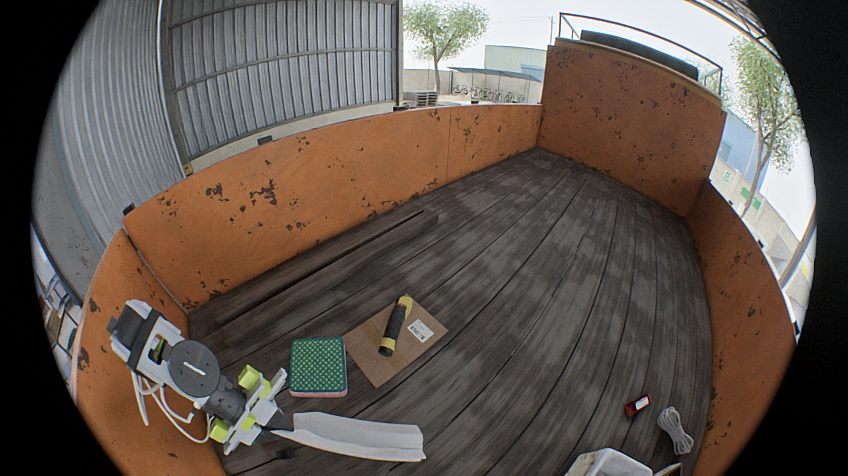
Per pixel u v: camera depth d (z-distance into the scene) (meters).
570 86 1.772
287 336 0.627
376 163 1.053
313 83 3.481
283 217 0.831
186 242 0.535
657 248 0.972
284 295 0.709
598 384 0.466
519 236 1.084
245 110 2.830
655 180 1.450
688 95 0.813
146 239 0.388
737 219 0.421
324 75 3.538
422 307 0.762
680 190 1.236
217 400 0.141
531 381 0.527
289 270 0.807
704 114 0.740
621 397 0.399
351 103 4.258
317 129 0.773
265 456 0.282
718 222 0.656
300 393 0.476
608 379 0.469
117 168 0.609
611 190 1.607
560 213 1.264
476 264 0.934
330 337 0.644
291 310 0.705
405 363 0.594
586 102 1.728
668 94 0.994
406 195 1.302
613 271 0.860
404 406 0.488
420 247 1.016
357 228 1.117
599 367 0.514
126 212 0.309
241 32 1.996
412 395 0.516
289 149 0.729
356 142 0.923
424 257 0.966
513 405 0.474
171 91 1.565
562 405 0.443
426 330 0.689
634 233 1.103
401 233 1.013
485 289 0.828
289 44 2.734
